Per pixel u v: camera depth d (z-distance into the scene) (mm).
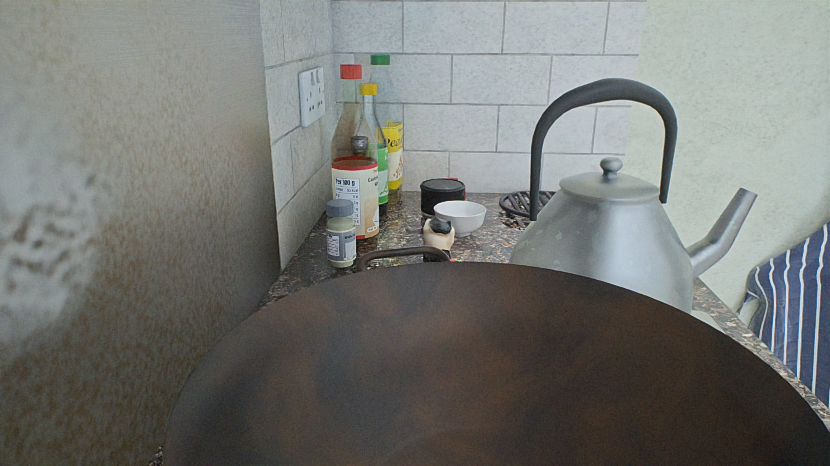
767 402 345
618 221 528
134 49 438
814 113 1159
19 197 324
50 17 347
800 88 1145
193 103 539
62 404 368
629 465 385
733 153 1196
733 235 594
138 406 458
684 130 1186
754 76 1142
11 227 319
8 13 315
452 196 1073
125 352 437
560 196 572
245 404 375
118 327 427
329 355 449
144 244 459
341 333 462
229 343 383
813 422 310
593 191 541
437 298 500
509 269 500
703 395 387
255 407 381
